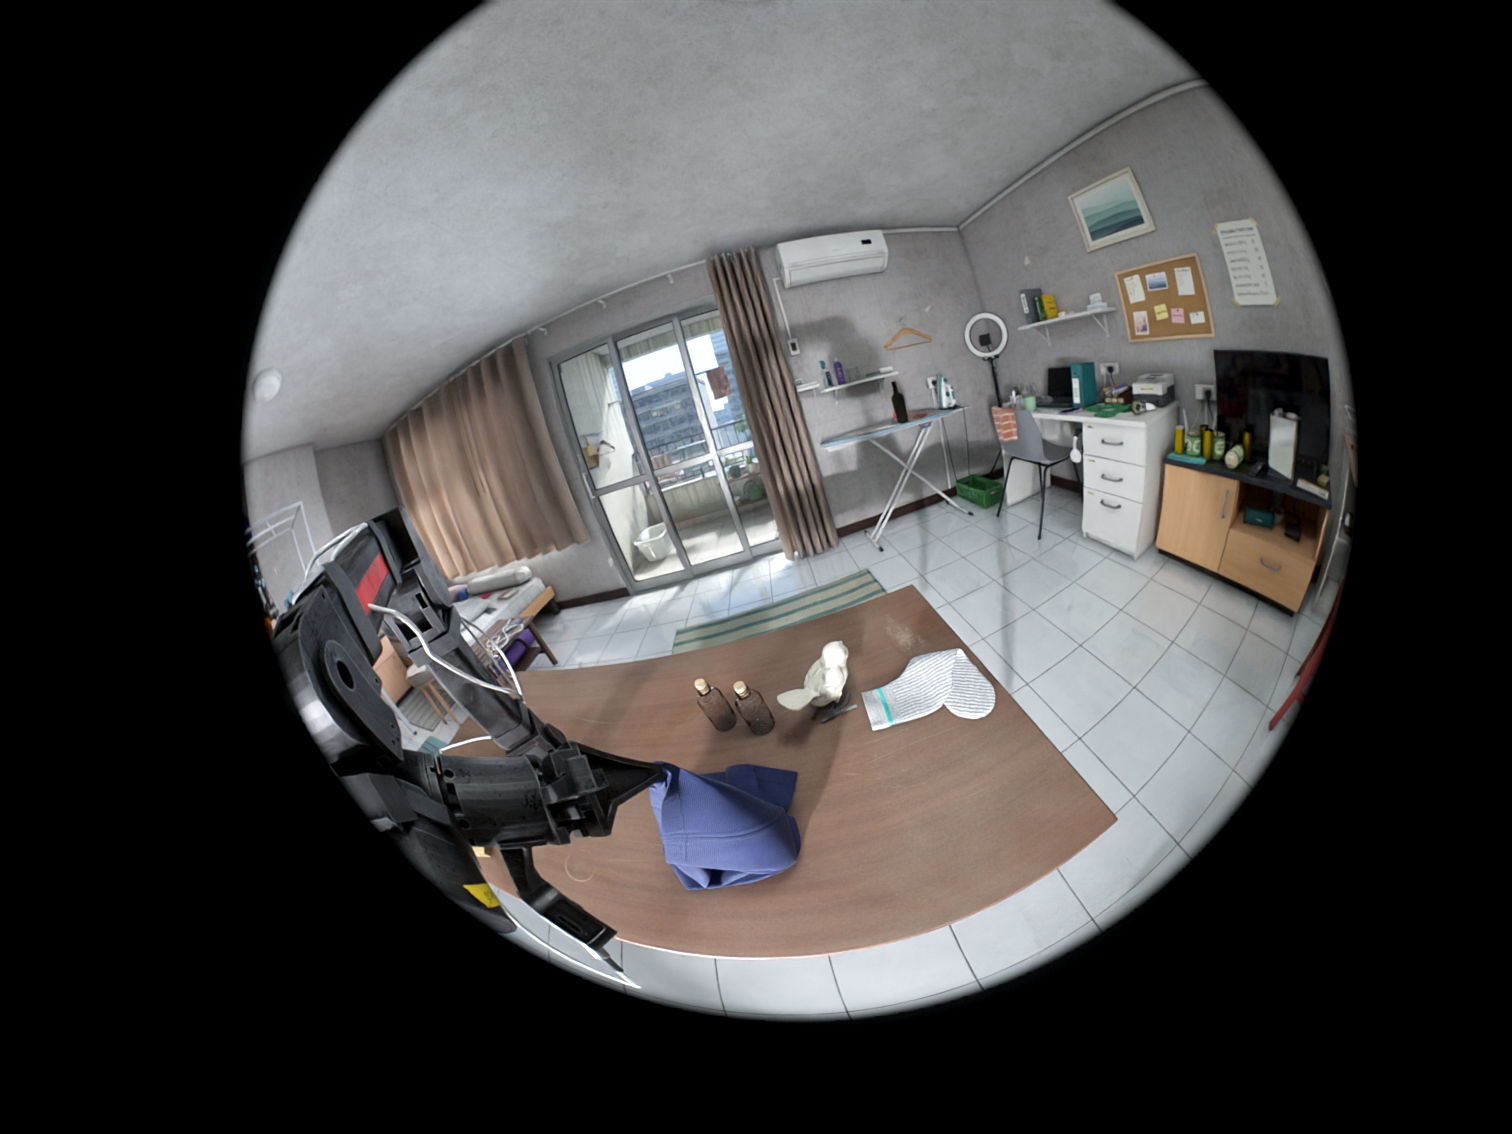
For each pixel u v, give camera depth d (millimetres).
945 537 2002
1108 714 533
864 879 136
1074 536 1460
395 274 533
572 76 339
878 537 2210
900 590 599
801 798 249
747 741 344
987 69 511
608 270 1620
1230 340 534
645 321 2010
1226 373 559
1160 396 930
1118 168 691
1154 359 1039
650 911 89
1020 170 1252
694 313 2145
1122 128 490
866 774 264
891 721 322
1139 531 1012
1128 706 507
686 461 2288
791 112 817
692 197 1241
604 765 127
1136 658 638
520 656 1355
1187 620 592
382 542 110
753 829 162
